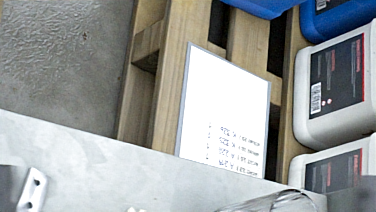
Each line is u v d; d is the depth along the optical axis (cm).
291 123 183.0
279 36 210.6
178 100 163.3
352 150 165.8
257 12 182.1
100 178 72.1
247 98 175.4
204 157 163.2
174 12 168.8
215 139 166.4
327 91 177.6
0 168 13.6
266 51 183.9
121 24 178.0
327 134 177.6
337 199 89.5
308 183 172.1
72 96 165.0
